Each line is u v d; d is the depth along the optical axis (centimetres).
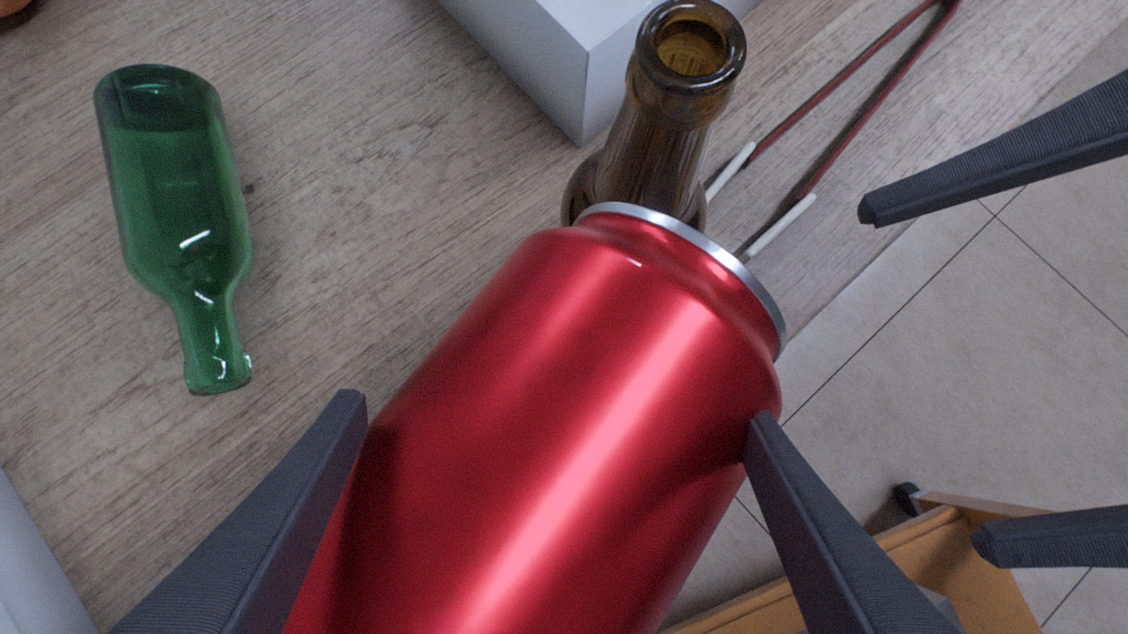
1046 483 122.2
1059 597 117.3
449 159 37.6
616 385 8.9
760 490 9.2
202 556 6.4
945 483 122.0
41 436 33.5
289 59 39.1
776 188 37.4
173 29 39.6
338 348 34.8
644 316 9.3
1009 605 96.6
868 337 128.8
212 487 33.0
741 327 9.8
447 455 8.7
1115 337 129.4
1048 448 123.8
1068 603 117.0
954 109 38.8
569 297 9.7
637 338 9.2
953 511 101.0
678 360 9.2
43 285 35.5
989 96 39.1
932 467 122.7
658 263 9.8
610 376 9.0
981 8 40.6
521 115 38.4
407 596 7.8
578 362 9.1
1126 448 124.0
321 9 40.0
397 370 34.5
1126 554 7.5
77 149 37.5
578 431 8.7
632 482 8.7
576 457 8.6
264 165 37.4
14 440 33.4
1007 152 8.6
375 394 34.2
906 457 123.1
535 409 8.8
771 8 40.4
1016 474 122.5
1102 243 134.3
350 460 9.2
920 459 123.0
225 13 39.9
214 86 38.6
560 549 8.2
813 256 36.4
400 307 35.4
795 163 37.8
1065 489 122.0
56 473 33.0
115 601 31.6
